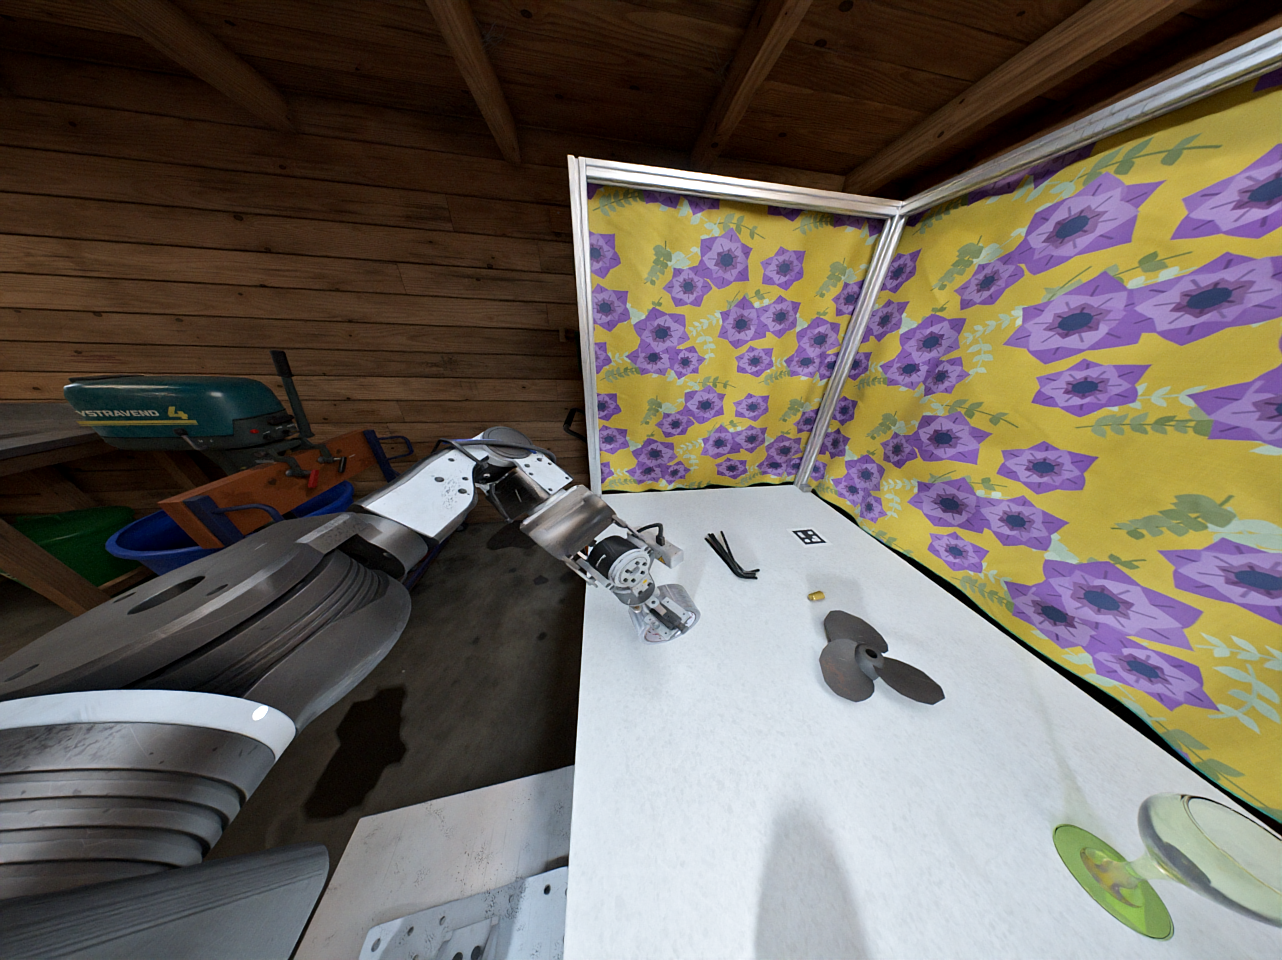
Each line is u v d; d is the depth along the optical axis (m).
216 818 0.103
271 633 0.133
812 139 1.041
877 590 0.601
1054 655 0.472
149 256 1.033
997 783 0.337
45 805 0.081
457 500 0.253
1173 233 0.363
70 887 0.076
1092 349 0.427
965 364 0.567
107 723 0.094
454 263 1.176
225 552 0.168
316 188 1.015
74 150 0.898
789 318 0.760
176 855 0.091
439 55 0.781
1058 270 0.448
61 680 0.101
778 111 0.925
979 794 0.328
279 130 0.933
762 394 0.851
